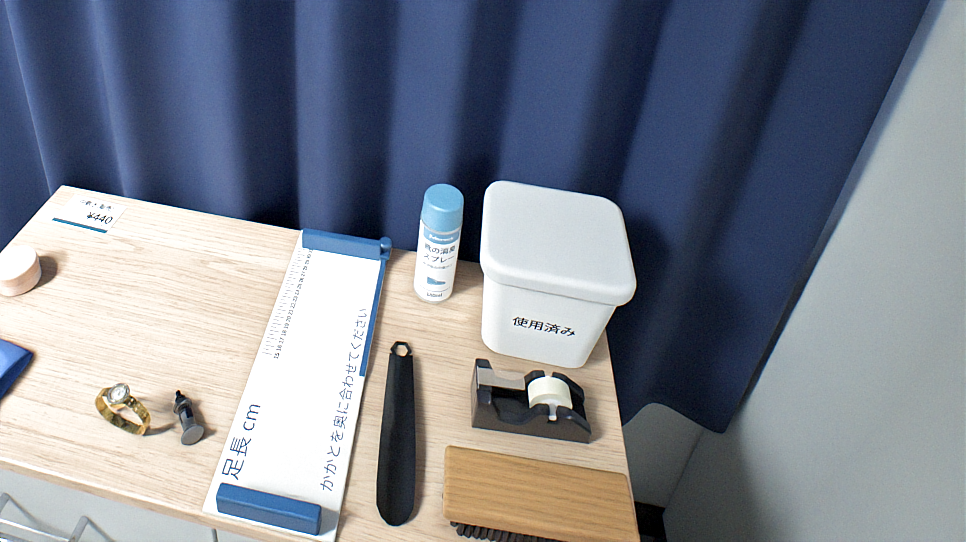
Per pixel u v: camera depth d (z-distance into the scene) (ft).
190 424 2.155
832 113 2.414
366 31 2.652
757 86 2.488
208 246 2.948
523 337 2.413
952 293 2.003
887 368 2.247
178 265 2.840
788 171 2.595
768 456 2.932
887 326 2.277
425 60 2.713
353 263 2.873
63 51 3.088
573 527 1.847
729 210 2.805
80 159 3.366
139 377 2.359
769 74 2.500
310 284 2.758
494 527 1.879
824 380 2.597
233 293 2.720
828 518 2.438
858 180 2.549
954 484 1.854
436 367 2.451
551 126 2.626
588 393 2.378
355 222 3.092
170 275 2.788
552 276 2.182
